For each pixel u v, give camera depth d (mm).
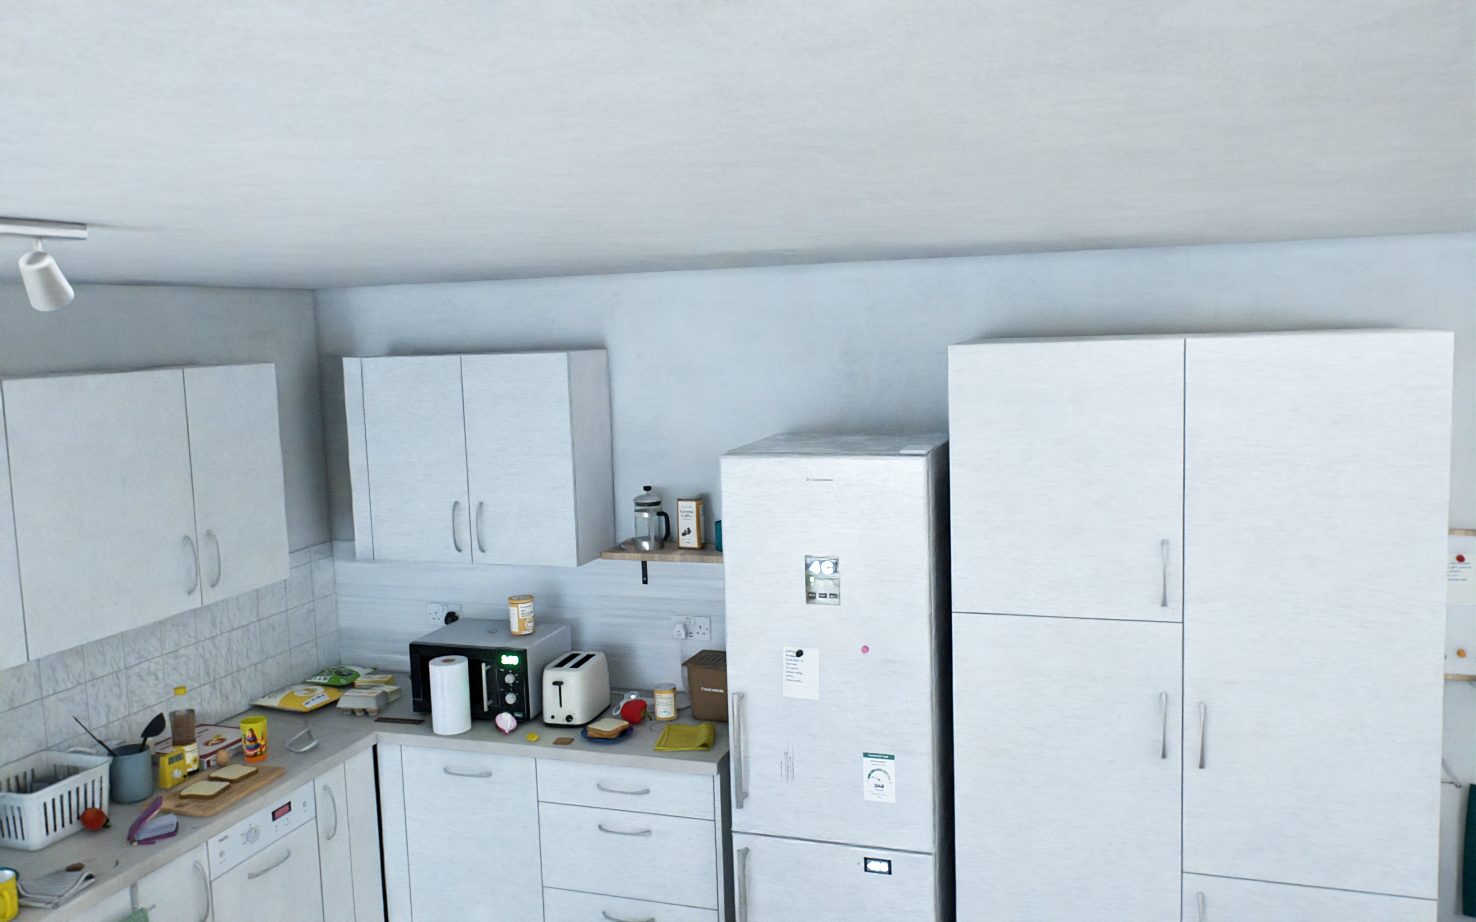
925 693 3279
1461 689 3443
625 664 4300
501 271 3682
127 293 3716
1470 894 3453
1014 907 3327
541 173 1365
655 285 4111
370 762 3941
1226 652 3072
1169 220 2467
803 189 1631
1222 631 3070
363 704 4084
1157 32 767
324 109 932
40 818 3095
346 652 4692
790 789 3441
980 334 3774
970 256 3756
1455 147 1415
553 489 3966
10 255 2334
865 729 3347
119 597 3291
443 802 3909
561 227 2120
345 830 3816
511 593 4421
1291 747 3046
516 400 3974
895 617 3283
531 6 653
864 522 3282
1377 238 3386
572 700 3884
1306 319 3468
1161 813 3169
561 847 3782
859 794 3374
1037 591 3211
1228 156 1427
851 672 3342
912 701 3294
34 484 3036
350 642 4680
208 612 4032
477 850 3886
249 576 3775
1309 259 3448
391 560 4576
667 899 3679
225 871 3312
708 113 1009
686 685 4231
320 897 3699
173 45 713
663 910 3688
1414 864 2983
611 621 4299
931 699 3297
